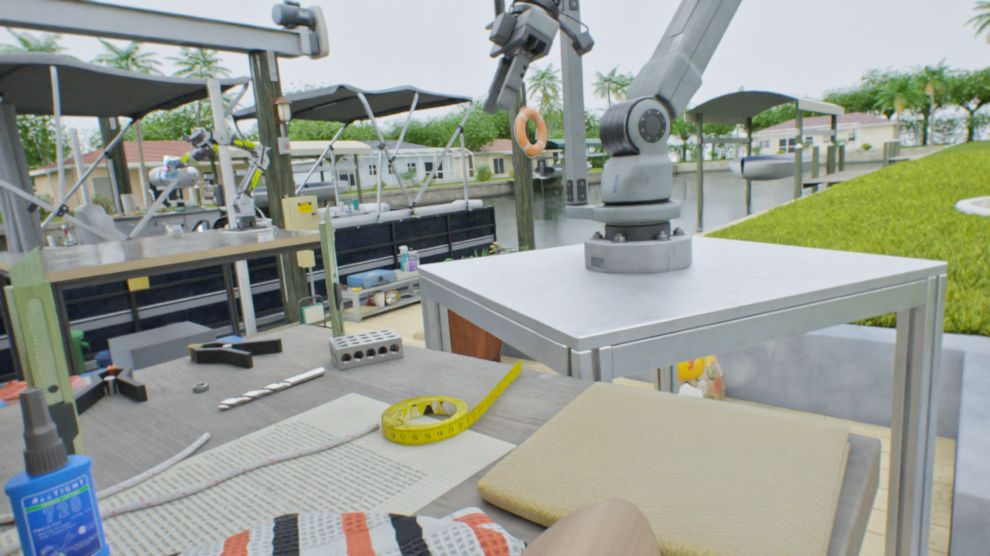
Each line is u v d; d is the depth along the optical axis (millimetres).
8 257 2521
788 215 8204
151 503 391
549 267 984
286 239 2458
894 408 846
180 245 2478
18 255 2586
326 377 631
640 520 264
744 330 662
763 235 6265
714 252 1011
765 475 340
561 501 340
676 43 898
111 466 458
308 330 841
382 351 683
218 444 483
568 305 706
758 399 2542
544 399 526
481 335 3051
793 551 275
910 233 4536
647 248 858
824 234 5450
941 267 785
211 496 401
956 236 4192
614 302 704
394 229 6044
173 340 2580
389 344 671
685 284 774
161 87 5019
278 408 552
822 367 2355
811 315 702
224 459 455
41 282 359
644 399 463
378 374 628
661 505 322
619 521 264
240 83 4735
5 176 3888
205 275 4599
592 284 819
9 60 3622
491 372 607
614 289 776
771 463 353
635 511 271
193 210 6552
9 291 347
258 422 523
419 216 6310
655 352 616
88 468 328
